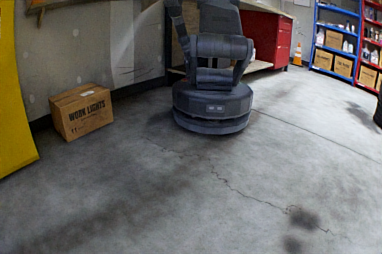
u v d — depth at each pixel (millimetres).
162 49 1977
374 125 1605
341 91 2501
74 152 1130
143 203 855
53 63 1239
